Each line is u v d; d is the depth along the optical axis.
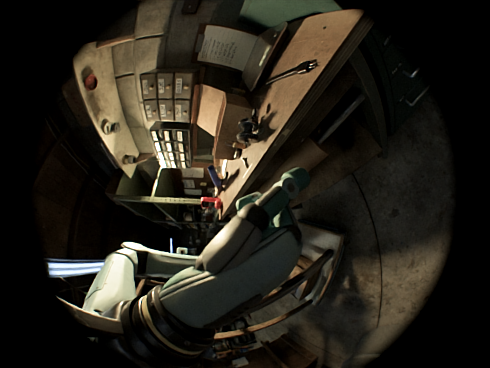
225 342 1.284
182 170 1.071
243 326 1.774
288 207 0.085
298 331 0.563
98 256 0.481
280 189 0.074
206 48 0.236
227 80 0.433
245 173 0.314
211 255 0.052
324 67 0.064
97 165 0.584
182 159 0.734
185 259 0.321
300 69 0.091
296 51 0.089
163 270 0.240
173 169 1.025
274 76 0.165
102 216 0.737
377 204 0.384
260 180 0.401
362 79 0.068
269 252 0.051
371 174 0.431
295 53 0.093
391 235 0.253
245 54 0.274
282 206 0.072
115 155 0.407
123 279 0.067
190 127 0.554
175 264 0.277
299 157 0.304
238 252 0.051
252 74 0.216
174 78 0.269
